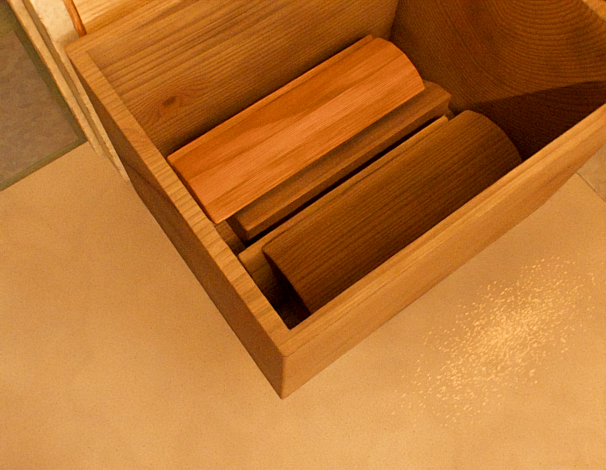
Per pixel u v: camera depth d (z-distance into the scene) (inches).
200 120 34.58
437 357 34.77
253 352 31.02
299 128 33.67
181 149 34.29
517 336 35.35
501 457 33.00
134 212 37.27
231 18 29.03
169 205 24.41
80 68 24.53
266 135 33.42
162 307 35.27
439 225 22.64
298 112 34.02
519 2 29.65
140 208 37.38
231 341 34.71
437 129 34.95
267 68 34.61
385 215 31.85
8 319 34.74
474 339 35.21
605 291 36.47
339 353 32.29
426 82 37.13
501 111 35.47
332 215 32.16
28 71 30.87
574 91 29.92
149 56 27.55
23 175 37.24
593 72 28.29
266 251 31.73
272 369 27.24
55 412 33.06
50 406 33.16
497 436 33.37
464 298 36.04
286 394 32.12
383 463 32.70
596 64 27.89
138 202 37.51
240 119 35.19
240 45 31.23
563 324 35.68
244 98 35.67
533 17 29.44
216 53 30.50
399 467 32.65
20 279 35.58
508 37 31.61
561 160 24.79
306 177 34.05
